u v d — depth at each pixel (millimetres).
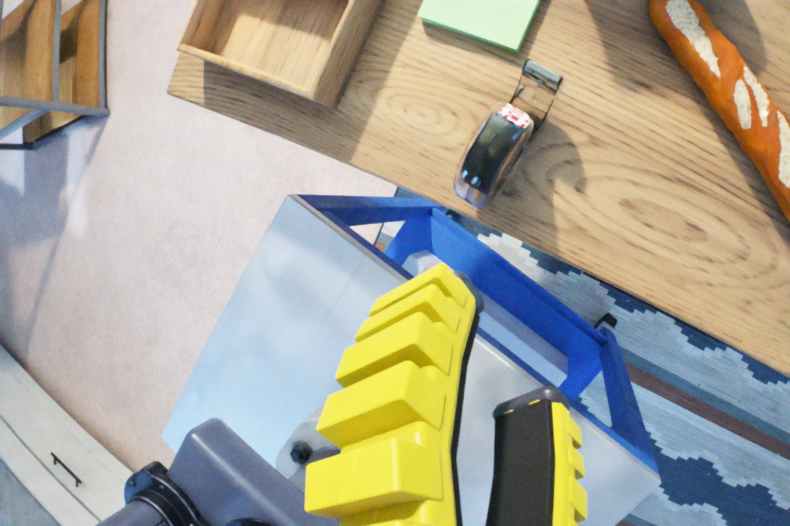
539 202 336
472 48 334
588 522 432
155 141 1365
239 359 533
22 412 1539
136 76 1363
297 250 490
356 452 83
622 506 419
